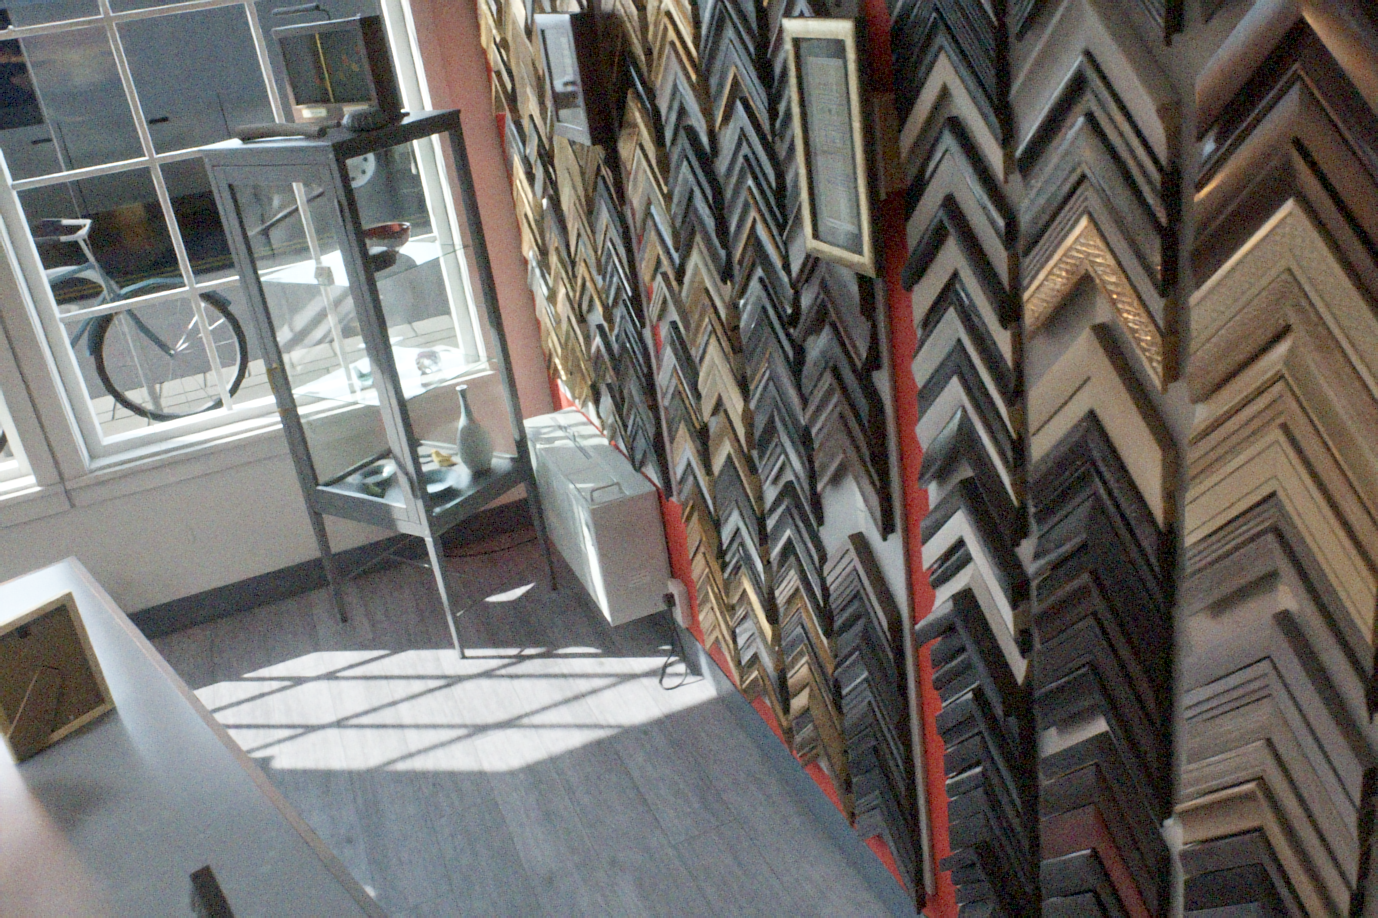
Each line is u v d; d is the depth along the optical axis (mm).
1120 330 1267
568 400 3923
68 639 1822
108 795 1675
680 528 3092
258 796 1625
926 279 1572
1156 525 1269
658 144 2375
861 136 1529
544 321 3718
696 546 2886
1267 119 992
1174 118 1103
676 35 2126
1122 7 1139
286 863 1491
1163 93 1098
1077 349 1308
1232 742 1253
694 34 2070
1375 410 967
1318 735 1129
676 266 2475
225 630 3881
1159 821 1410
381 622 3785
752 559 2516
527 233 3626
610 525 3154
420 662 3532
